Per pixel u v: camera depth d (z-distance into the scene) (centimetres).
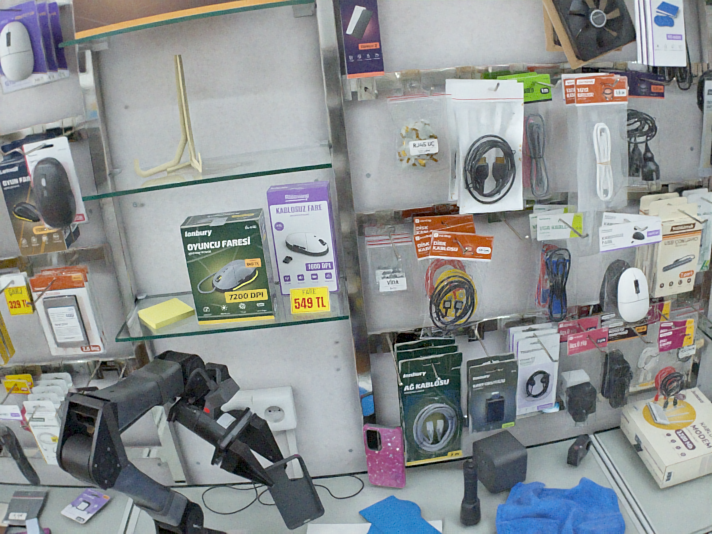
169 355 101.7
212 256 98.1
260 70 105.2
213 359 122.4
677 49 91.5
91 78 100.2
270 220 106.1
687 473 107.7
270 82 106.1
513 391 110.9
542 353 116.9
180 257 115.1
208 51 103.4
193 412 102.7
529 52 107.0
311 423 128.6
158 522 98.7
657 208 109.6
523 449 115.2
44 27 90.5
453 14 104.1
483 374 108.7
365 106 108.6
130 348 120.5
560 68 106.1
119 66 102.8
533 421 132.7
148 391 90.4
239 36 103.0
